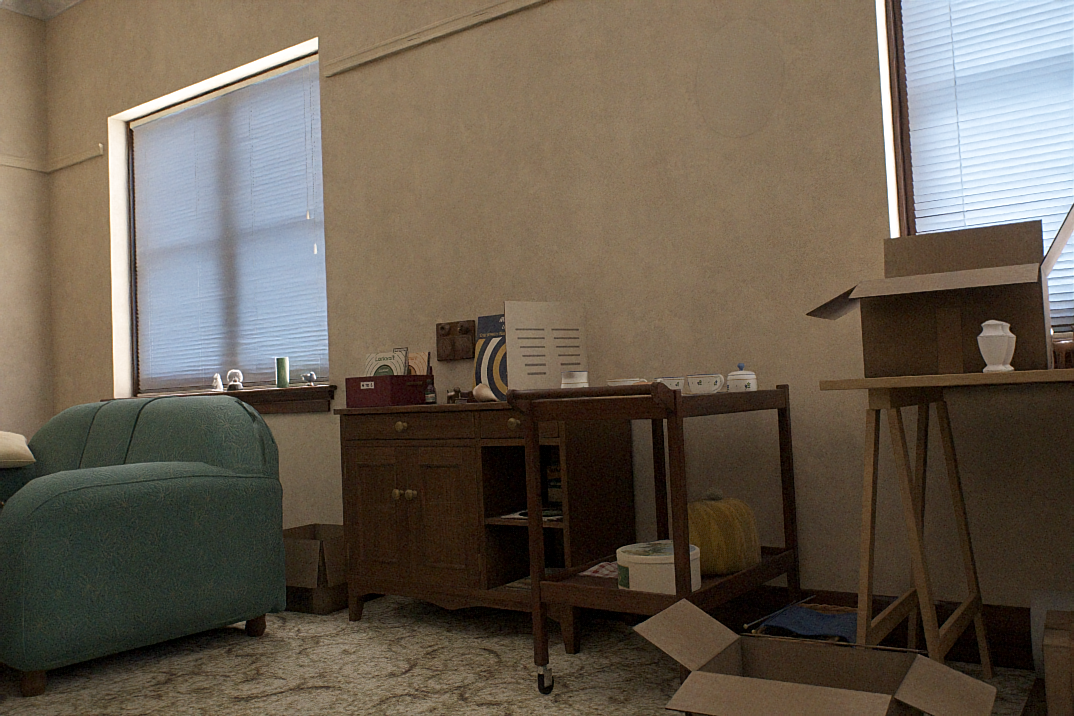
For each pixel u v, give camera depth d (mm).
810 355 2585
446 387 3361
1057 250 1956
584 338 2993
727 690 1508
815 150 2585
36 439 3612
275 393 3855
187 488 2634
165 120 4610
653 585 2091
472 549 2758
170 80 4391
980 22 2449
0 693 2429
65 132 4944
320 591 3169
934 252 2216
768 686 1502
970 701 1492
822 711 1404
